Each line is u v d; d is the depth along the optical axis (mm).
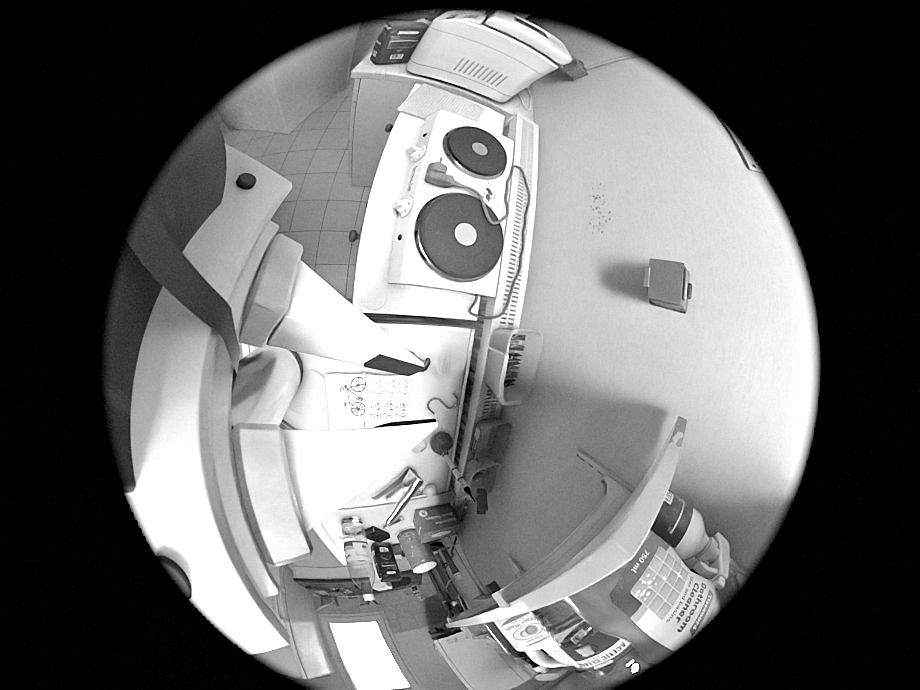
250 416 143
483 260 376
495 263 389
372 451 56
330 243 889
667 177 121
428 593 1077
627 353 281
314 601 624
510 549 520
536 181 378
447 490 682
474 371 557
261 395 179
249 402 151
